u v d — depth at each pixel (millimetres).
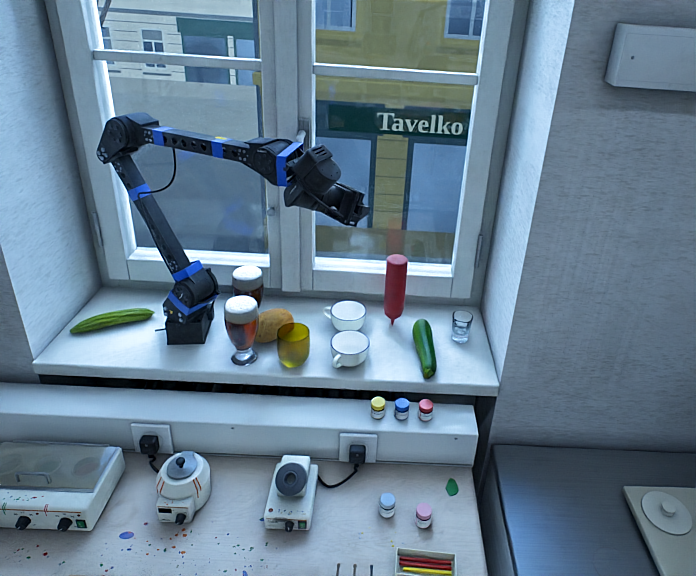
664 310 1185
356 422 1202
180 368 1244
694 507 1169
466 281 1498
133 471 1170
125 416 1174
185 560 1005
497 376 1303
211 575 983
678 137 1013
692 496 1194
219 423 1176
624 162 1035
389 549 1049
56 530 1040
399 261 1346
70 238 1361
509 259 1253
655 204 1073
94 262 1484
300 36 1214
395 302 1382
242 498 1128
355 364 1265
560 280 1151
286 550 1034
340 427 1186
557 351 1234
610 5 912
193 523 1071
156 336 1343
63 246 1333
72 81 1257
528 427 1338
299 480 1066
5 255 1127
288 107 1270
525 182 1152
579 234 1103
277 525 1057
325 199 1016
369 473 1205
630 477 1265
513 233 1230
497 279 1364
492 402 1340
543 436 1351
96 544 1021
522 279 1150
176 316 1288
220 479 1166
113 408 1193
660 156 1030
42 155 1230
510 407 1309
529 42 1188
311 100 1278
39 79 1204
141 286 1532
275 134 1313
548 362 1248
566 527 1138
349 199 1031
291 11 1178
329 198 1021
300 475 1070
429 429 1197
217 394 1251
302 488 1065
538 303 1176
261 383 1254
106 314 1351
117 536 1037
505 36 1215
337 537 1065
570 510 1176
